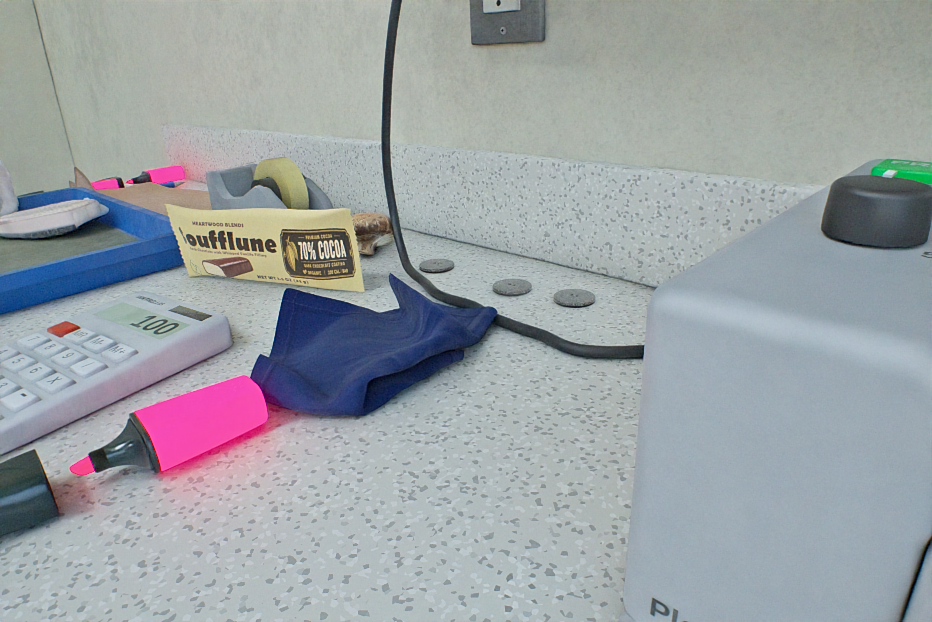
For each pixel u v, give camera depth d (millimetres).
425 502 232
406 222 588
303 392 290
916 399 98
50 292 449
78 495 242
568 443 263
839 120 345
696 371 125
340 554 209
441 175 535
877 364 101
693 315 122
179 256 514
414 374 313
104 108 1173
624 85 429
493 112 517
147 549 213
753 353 115
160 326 351
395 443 268
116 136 1172
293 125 732
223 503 235
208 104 866
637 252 425
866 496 109
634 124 433
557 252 474
